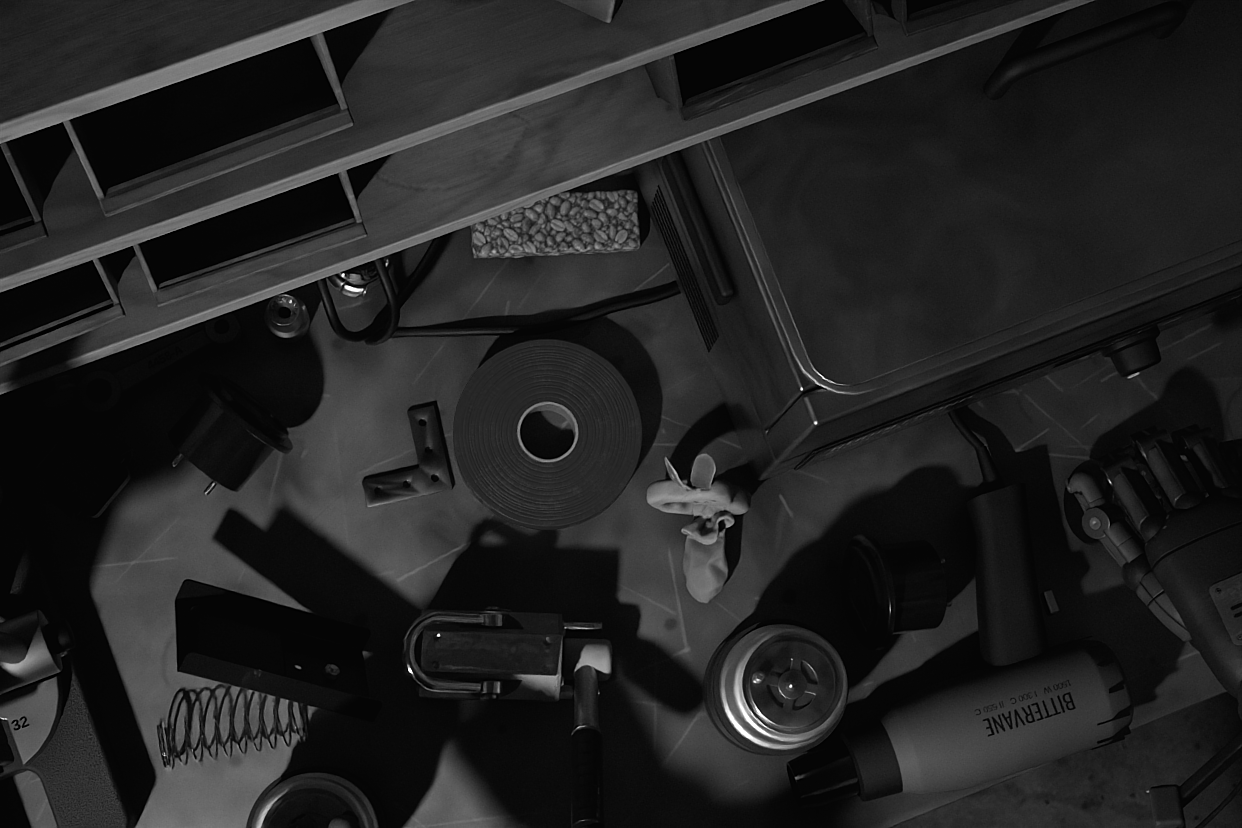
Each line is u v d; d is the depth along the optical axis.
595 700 1.488
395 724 1.529
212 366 1.554
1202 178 1.324
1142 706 1.569
